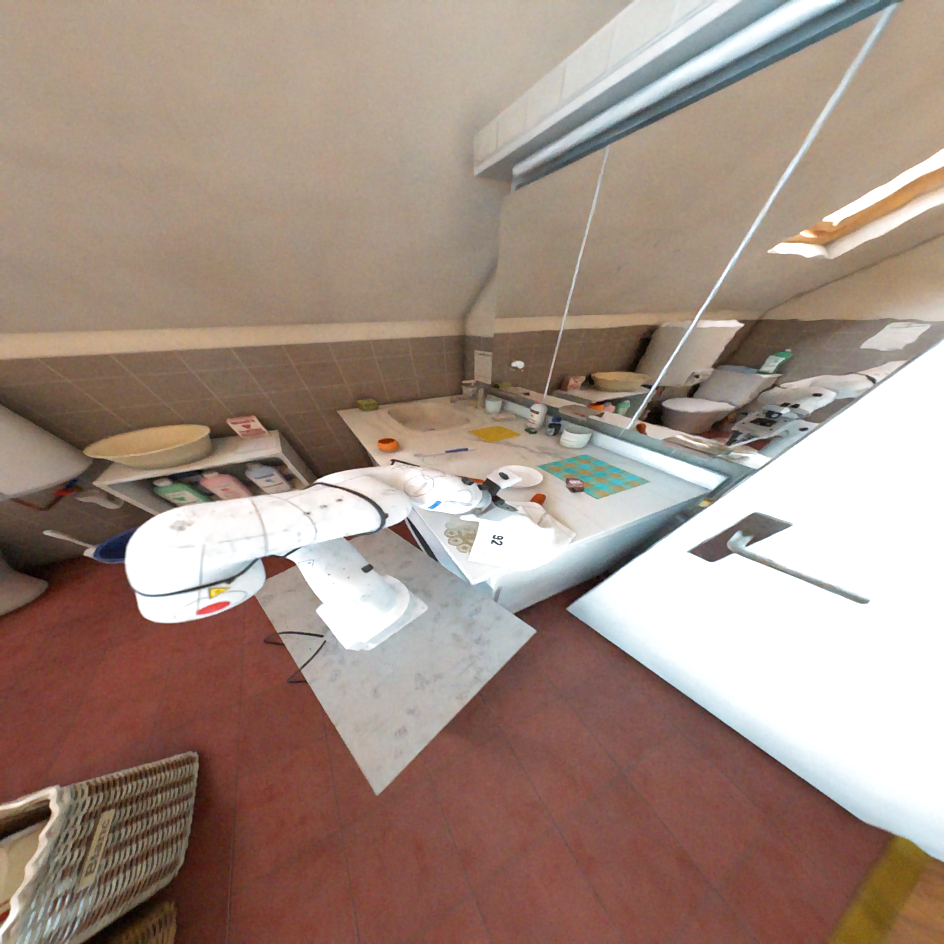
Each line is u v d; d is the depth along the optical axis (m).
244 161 0.491
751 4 0.254
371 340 1.119
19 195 0.470
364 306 0.967
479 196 0.653
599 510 0.615
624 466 0.783
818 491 0.315
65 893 0.436
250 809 0.653
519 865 0.580
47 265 0.595
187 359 0.939
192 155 0.468
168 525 0.190
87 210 0.513
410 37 0.392
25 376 0.823
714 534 0.438
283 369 1.076
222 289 0.760
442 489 0.330
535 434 0.997
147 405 0.995
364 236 0.693
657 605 0.653
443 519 0.599
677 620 0.635
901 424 0.246
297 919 0.533
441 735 0.761
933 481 0.253
